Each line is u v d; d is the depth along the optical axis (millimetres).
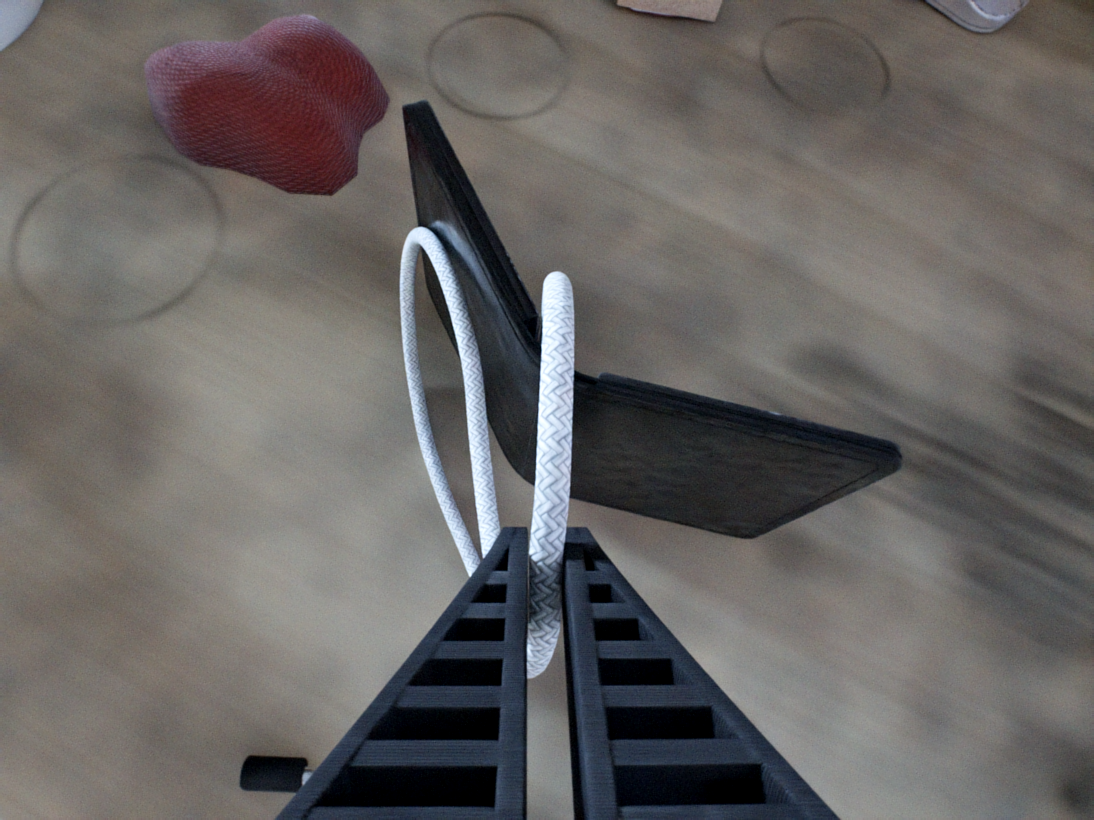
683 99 333
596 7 351
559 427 105
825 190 320
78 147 295
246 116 272
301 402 261
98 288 271
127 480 245
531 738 225
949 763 233
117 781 211
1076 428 285
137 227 283
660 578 248
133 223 283
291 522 244
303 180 289
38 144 294
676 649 84
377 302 279
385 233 291
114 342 263
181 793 211
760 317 291
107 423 252
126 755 213
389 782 68
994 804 229
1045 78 361
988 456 276
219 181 294
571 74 333
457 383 269
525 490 256
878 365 288
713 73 341
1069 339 301
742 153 324
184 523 241
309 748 219
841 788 227
